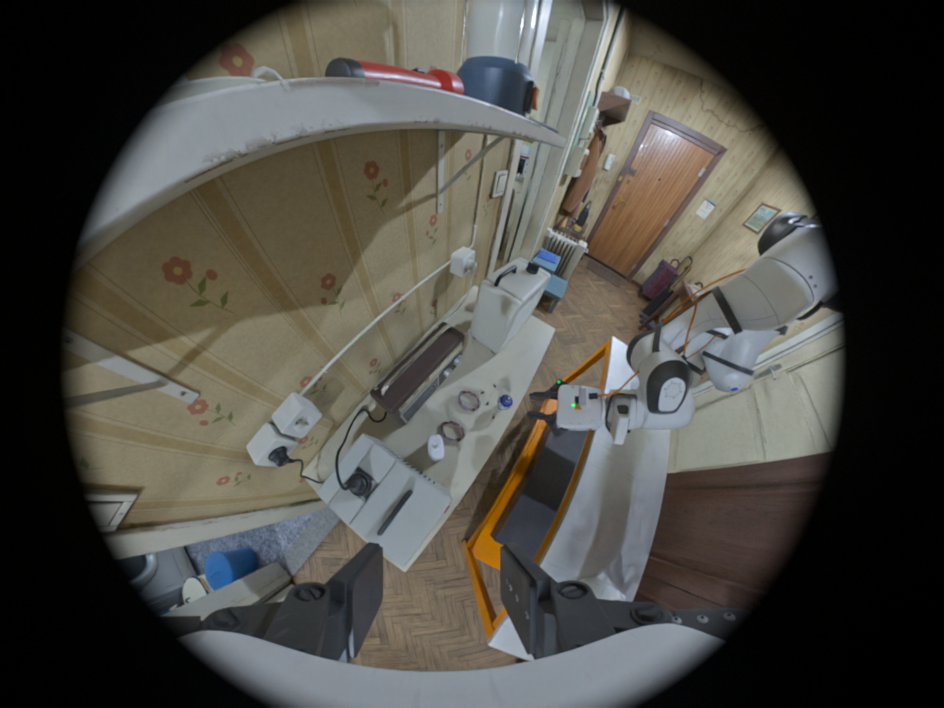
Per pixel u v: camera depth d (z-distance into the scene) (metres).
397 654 0.513
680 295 1.271
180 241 0.081
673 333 0.277
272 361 0.238
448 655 0.529
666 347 0.264
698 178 0.961
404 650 0.532
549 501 0.850
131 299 0.061
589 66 0.350
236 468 0.230
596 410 0.350
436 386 0.530
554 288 1.711
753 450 0.439
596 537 0.370
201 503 0.170
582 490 0.441
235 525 0.239
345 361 0.395
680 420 0.243
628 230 1.946
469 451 0.486
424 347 0.417
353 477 0.316
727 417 0.674
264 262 0.165
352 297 0.322
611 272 2.458
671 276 1.535
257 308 0.184
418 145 0.223
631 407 0.299
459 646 0.564
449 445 0.492
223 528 0.211
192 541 0.146
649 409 0.270
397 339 0.536
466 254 0.521
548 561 0.348
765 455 0.367
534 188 1.039
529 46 0.086
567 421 0.375
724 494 0.322
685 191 1.149
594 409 0.353
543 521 0.798
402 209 0.293
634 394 0.305
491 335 0.567
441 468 0.461
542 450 0.991
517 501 0.855
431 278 0.509
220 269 0.125
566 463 0.951
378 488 0.326
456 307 0.729
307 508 0.508
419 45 0.100
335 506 0.298
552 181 0.938
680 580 0.274
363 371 0.474
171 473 0.123
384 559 0.836
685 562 0.304
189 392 0.134
